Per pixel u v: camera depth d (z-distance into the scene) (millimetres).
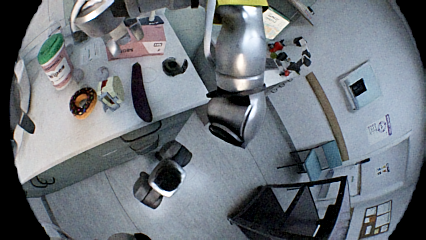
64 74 186
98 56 312
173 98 403
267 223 1047
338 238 310
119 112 304
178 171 397
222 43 135
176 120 575
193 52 1080
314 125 1531
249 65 138
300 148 1803
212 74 1021
